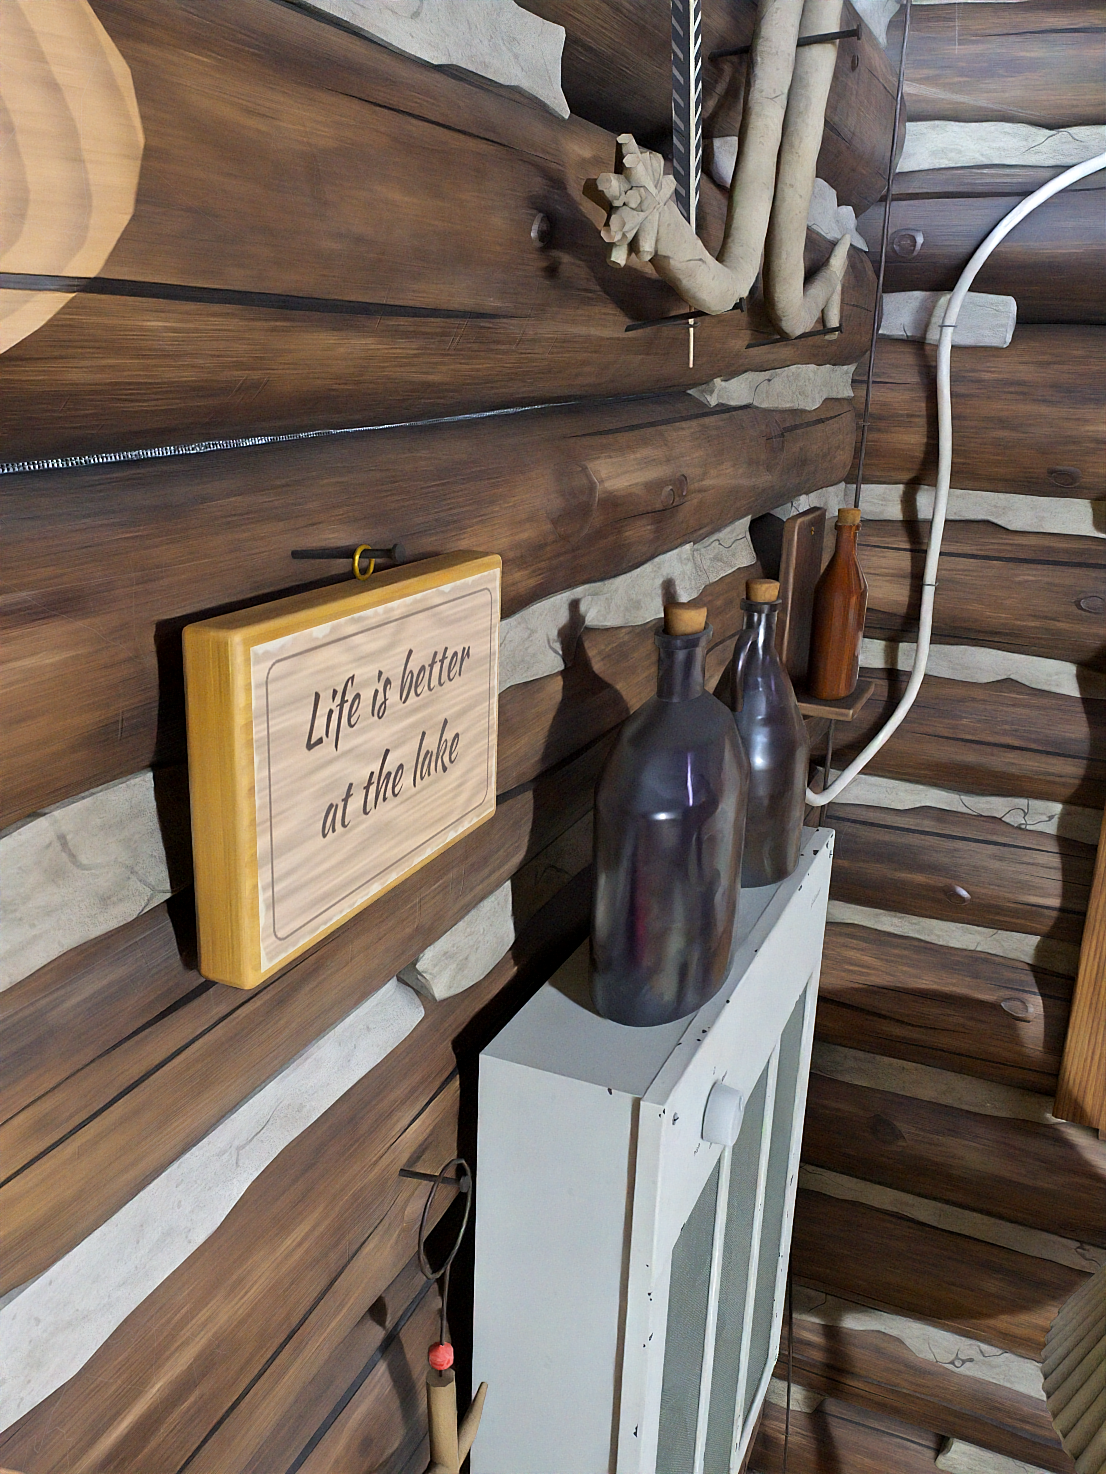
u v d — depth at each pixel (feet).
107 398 1.308
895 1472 6.292
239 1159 1.762
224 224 1.316
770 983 2.767
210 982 1.546
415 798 1.728
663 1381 2.425
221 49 1.298
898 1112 5.800
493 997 2.447
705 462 3.253
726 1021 2.399
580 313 2.251
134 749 1.414
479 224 1.812
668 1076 2.152
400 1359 2.324
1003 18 4.545
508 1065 2.184
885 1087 5.847
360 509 1.795
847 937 5.756
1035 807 5.264
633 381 2.791
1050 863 5.253
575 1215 2.210
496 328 1.971
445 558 1.807
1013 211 4.601
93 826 1.382
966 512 5.103
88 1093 1.350
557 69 2.208
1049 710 5.096
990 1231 5.864
